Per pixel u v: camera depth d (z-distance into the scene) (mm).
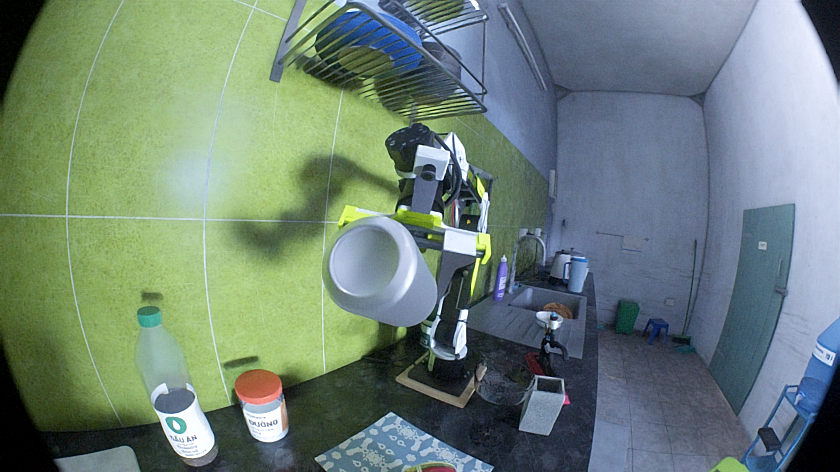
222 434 261
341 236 160
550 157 2722
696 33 982
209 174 316
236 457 229
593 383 521
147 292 236
